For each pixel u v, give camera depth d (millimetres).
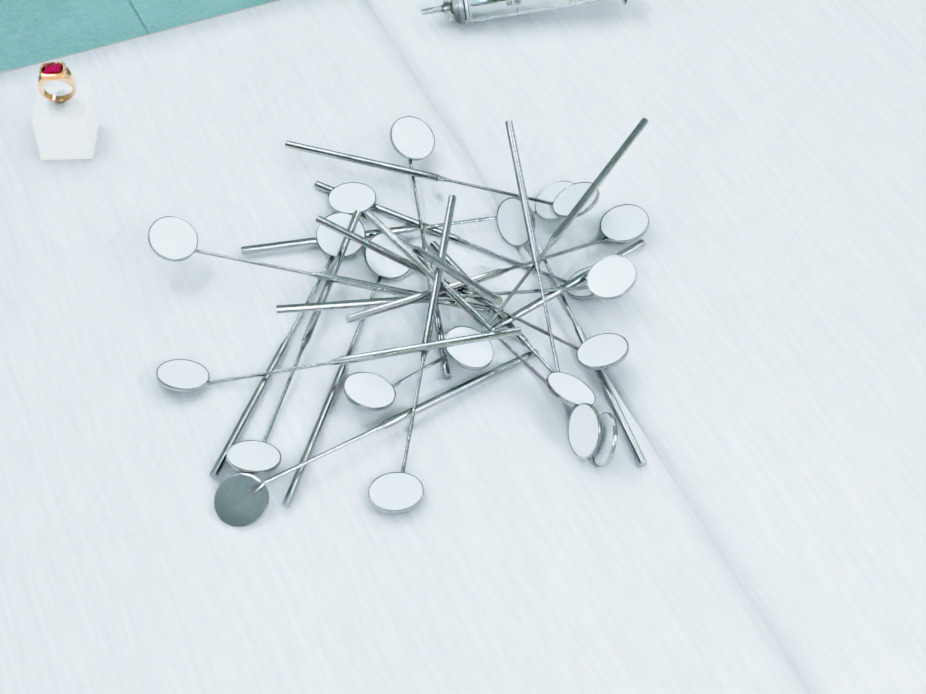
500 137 1126
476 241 1066
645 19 1199
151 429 977
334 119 1140
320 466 958
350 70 1171
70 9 2204
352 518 936
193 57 1184
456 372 1000
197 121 1142
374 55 1181
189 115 1146
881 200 1079
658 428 971
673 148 1116
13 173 1114
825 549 917
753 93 1147
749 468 952
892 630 884
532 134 1127
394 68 1172
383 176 1105
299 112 1145
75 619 898
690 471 951
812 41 1174
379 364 1005
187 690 870
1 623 898
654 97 1147
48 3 2213
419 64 1174
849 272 1043
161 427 978
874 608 893
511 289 1040
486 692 866
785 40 1177
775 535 923
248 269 1055
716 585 904
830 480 945
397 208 1086
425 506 940
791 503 936
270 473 956
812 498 938
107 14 2196
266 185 1102
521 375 997
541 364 1002
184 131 1136
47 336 1024
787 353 1004
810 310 1024
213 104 1152
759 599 898
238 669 877
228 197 1096
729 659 875
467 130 1131
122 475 957
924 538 920
